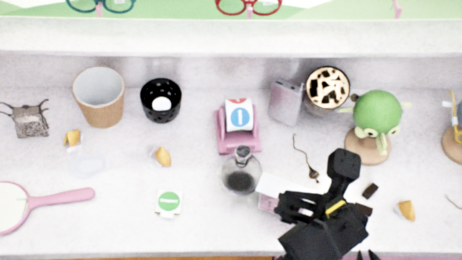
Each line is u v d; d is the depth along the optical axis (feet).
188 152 4.576
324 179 4.498
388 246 4.252
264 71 4.724
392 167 4.569
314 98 4.399
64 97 4.791
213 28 4.240
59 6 4.152
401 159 4.607
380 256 4.303
